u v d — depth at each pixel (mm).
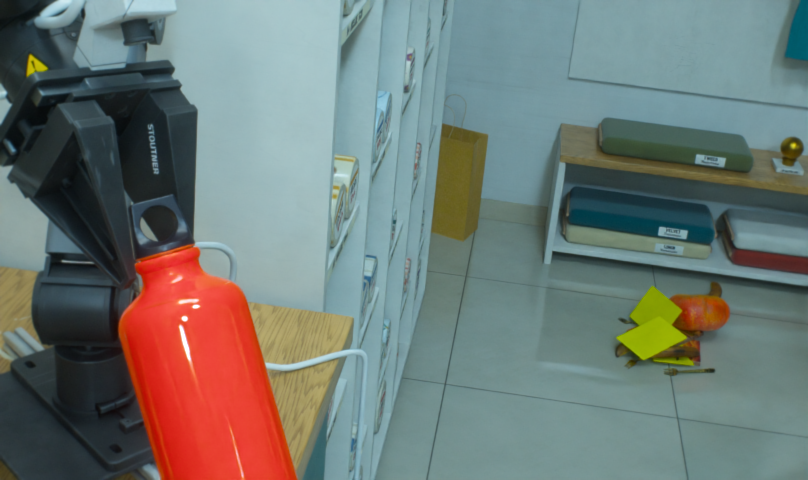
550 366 2767
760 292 3289
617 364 2810
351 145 1415
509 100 3416
